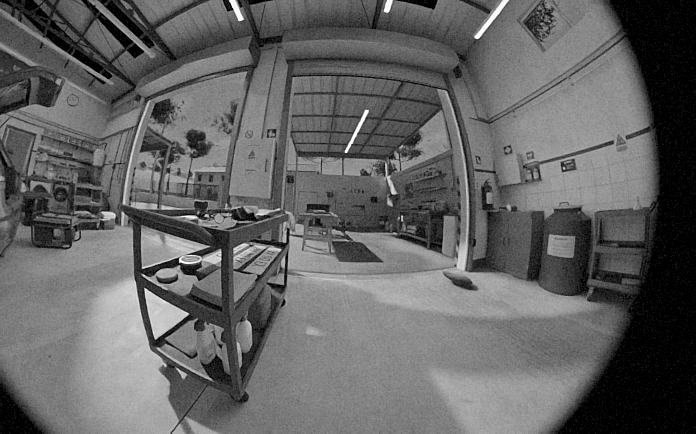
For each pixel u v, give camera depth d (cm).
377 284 149.1
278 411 27.4
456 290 102.9
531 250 66.9
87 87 218.1
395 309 99.7
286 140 201.6
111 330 36.0
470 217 147.3
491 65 122.0
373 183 654.3
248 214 82.1
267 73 219.7
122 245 149.6
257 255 96.7
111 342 29.3
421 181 388.5
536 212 71.9
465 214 156.2
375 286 145.0
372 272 183.2
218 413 21.4
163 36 189.8
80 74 175.7
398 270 181.0
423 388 27.5
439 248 249.9
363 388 37.1
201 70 225.3
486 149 157.2
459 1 90.5
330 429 18.9
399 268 187.3
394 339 67.0
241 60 214.1
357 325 87.2
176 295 35.9
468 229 146.6
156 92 261.3
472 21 106.5
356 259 238.3
